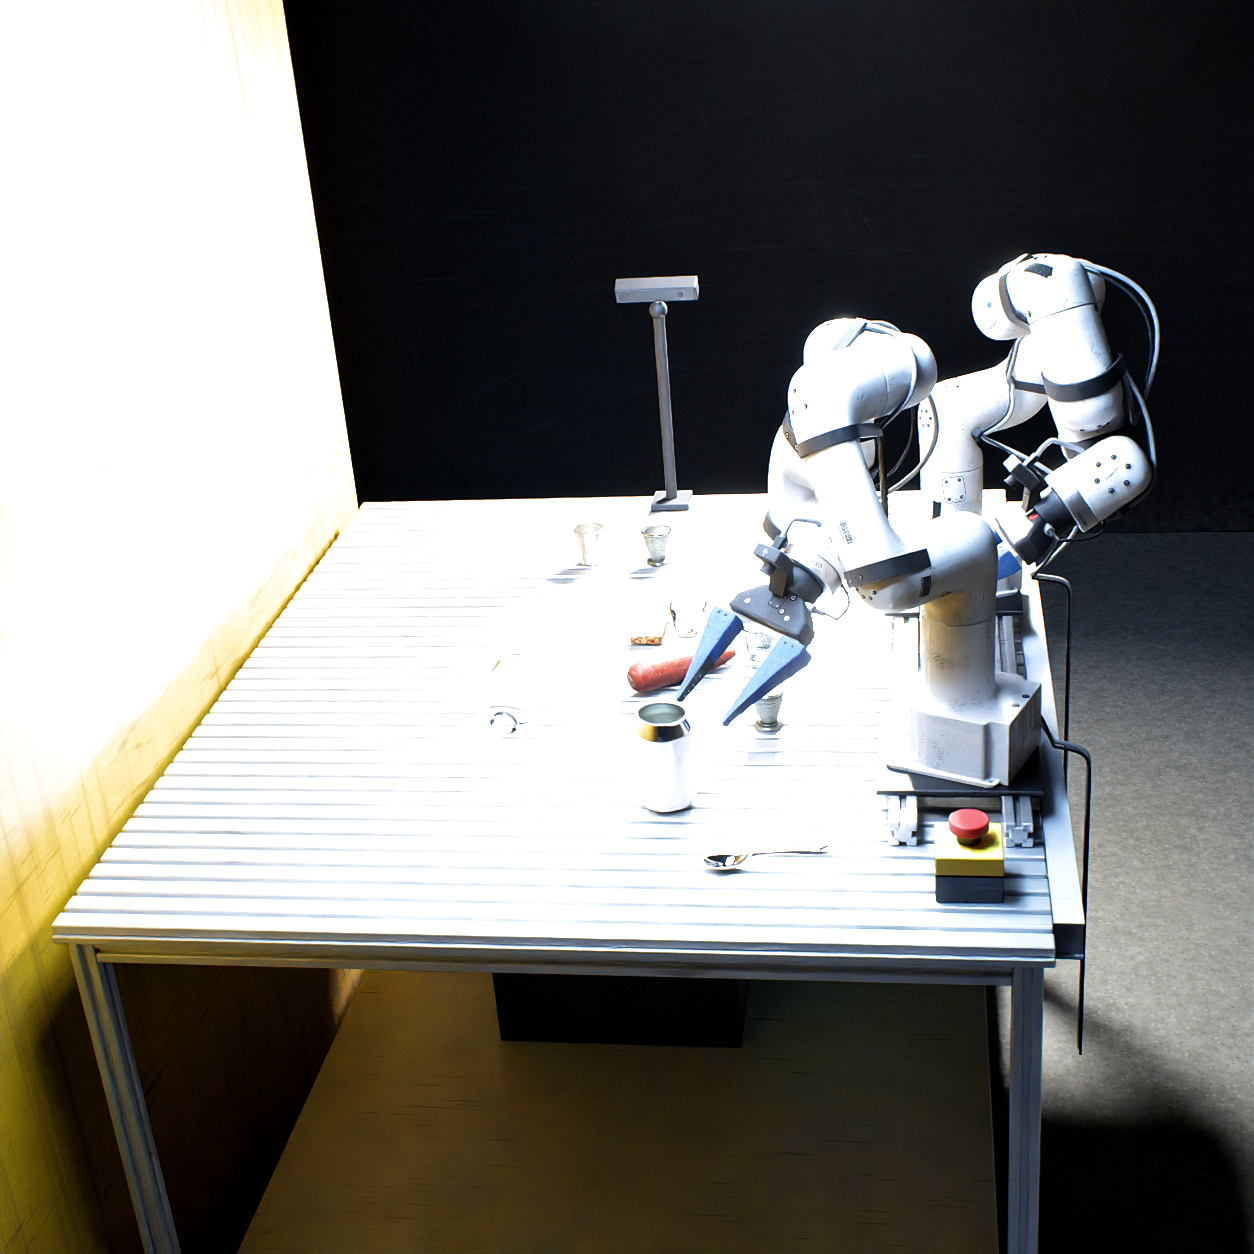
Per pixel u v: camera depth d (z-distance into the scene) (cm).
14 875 196.9
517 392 485.3
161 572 233.8
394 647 248.5
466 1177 242.0
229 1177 255.2
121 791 222.4
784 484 208.8
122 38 223.3
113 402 220.6
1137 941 314.6
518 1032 266.5
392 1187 241.4
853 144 443.2
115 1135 205.5
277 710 234.2
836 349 194.0
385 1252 230.8
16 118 197.9
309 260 288.2
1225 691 392.9
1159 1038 290.9
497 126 455.7
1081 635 422.9
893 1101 248.8
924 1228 227.0
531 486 496.4
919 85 434.8
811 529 207.6
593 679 234.8
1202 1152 267.0
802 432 187.0
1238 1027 291.8
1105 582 448.1
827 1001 269.9
